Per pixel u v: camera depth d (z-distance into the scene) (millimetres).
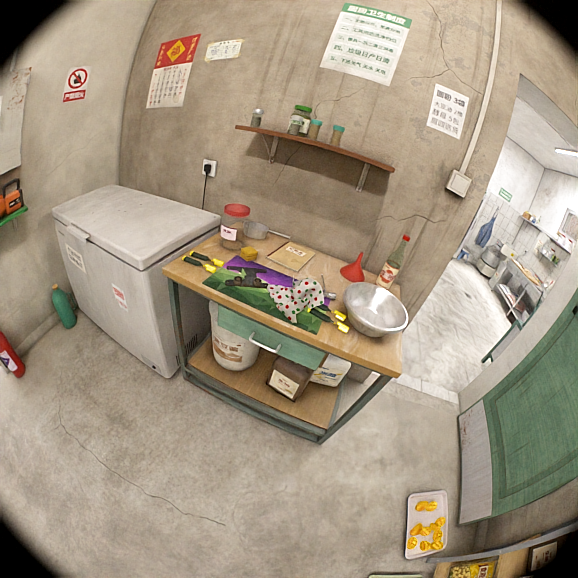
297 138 737
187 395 1205
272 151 967
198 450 982
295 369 1079
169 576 368
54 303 1042
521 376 969
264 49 686
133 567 322
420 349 1995
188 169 1146
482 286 3877
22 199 573
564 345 684
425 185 838
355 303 871
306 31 591
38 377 835
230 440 1077
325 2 459
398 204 924
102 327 1255
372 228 1021
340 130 692
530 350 1006
